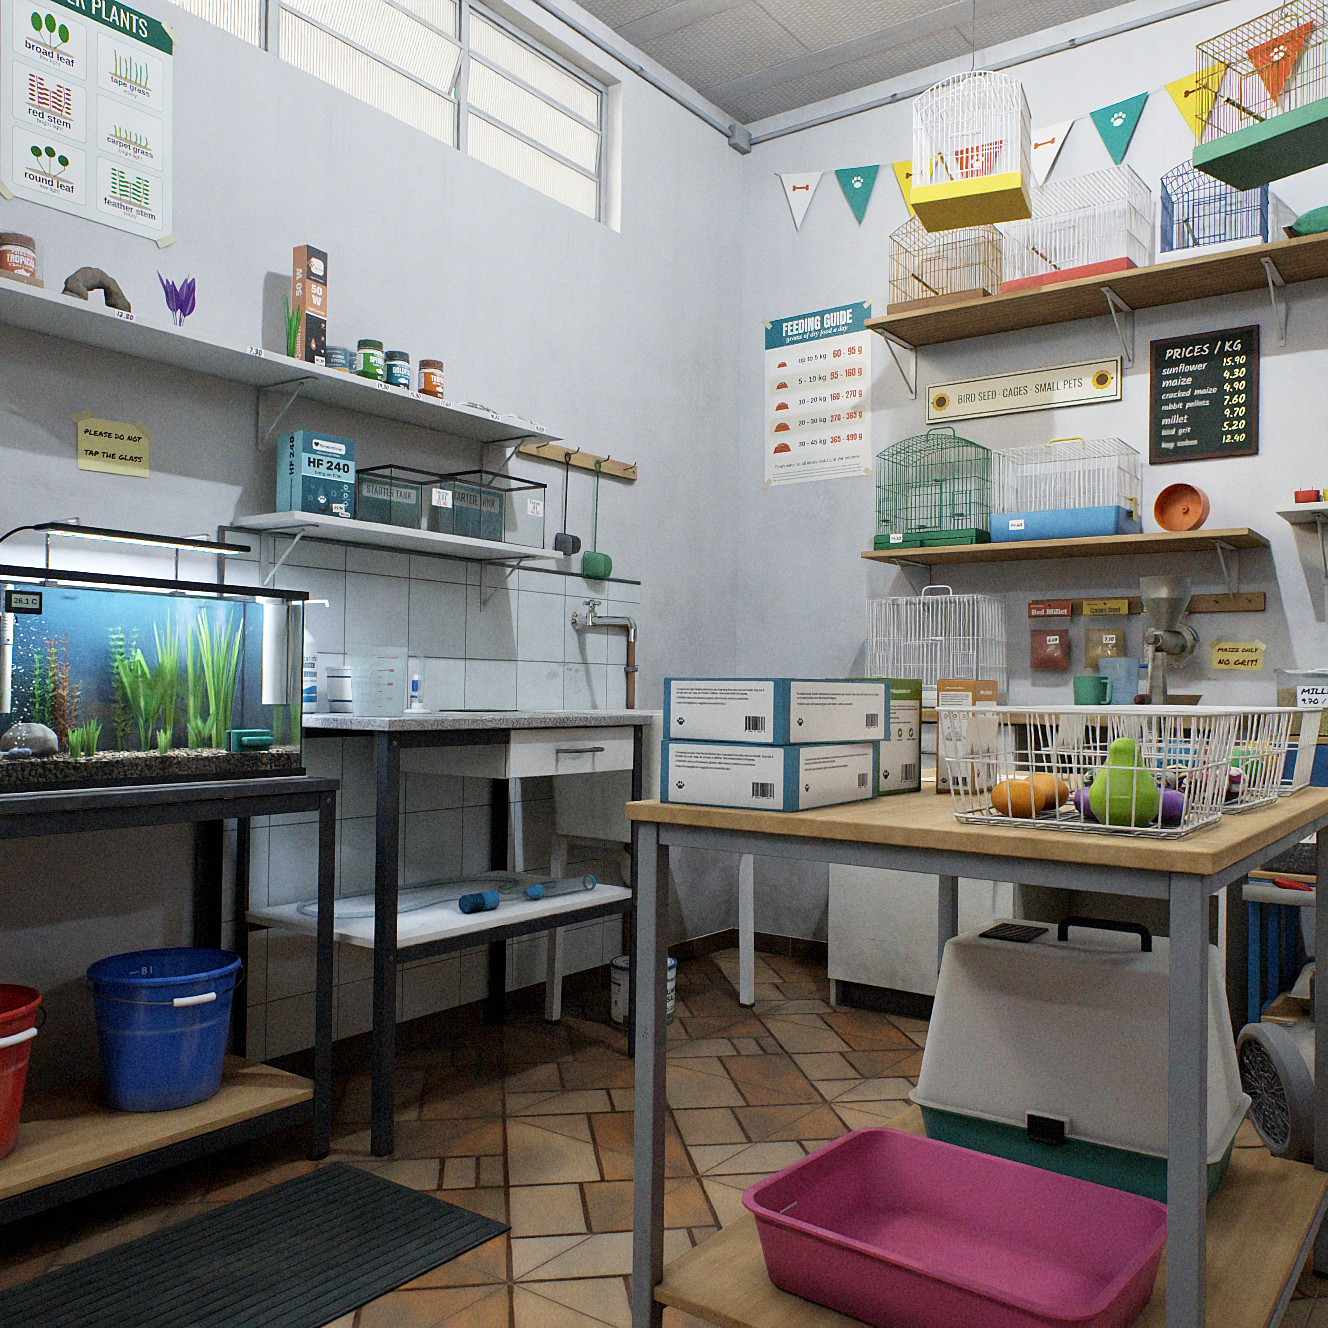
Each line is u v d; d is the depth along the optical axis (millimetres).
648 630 3855
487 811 3254
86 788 1970
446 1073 2824
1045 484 3628
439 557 3103
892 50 3786
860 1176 1722
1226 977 2868
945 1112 1843
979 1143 1833
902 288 3920
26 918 2266
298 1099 2265
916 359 3886
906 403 3904
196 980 2164
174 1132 2062
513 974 3340
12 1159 1936
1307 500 3032
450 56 3217
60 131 2310
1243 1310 1456
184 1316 1716
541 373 3434
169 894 2503
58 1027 2316
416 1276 1846
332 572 2831
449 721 2429
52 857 2305
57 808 1883
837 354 4056
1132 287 3288
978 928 2013
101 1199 2111
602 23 3652
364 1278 1833
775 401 4197
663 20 3629
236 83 2624
